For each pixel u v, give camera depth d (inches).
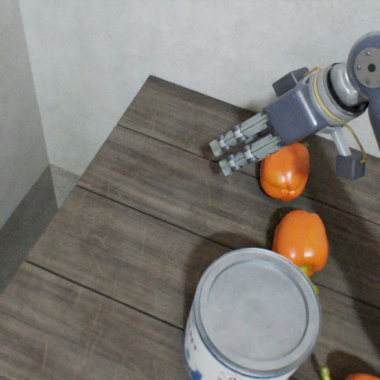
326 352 25.60
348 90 20.02
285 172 29.02
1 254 48.74
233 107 35.36
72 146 47.75
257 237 29.23
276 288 21.88
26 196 49.36
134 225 28.83
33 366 23.71
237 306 21.19
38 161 49.09
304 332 20.77
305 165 29.48
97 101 41.38
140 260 27.56
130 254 27.71
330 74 20.86
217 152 26.47
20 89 41.06
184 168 31.67
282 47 30.77
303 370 24.94
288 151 29.78
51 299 25.73
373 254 29.38
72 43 37.50
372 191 32.18
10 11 35.92
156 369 24.22
